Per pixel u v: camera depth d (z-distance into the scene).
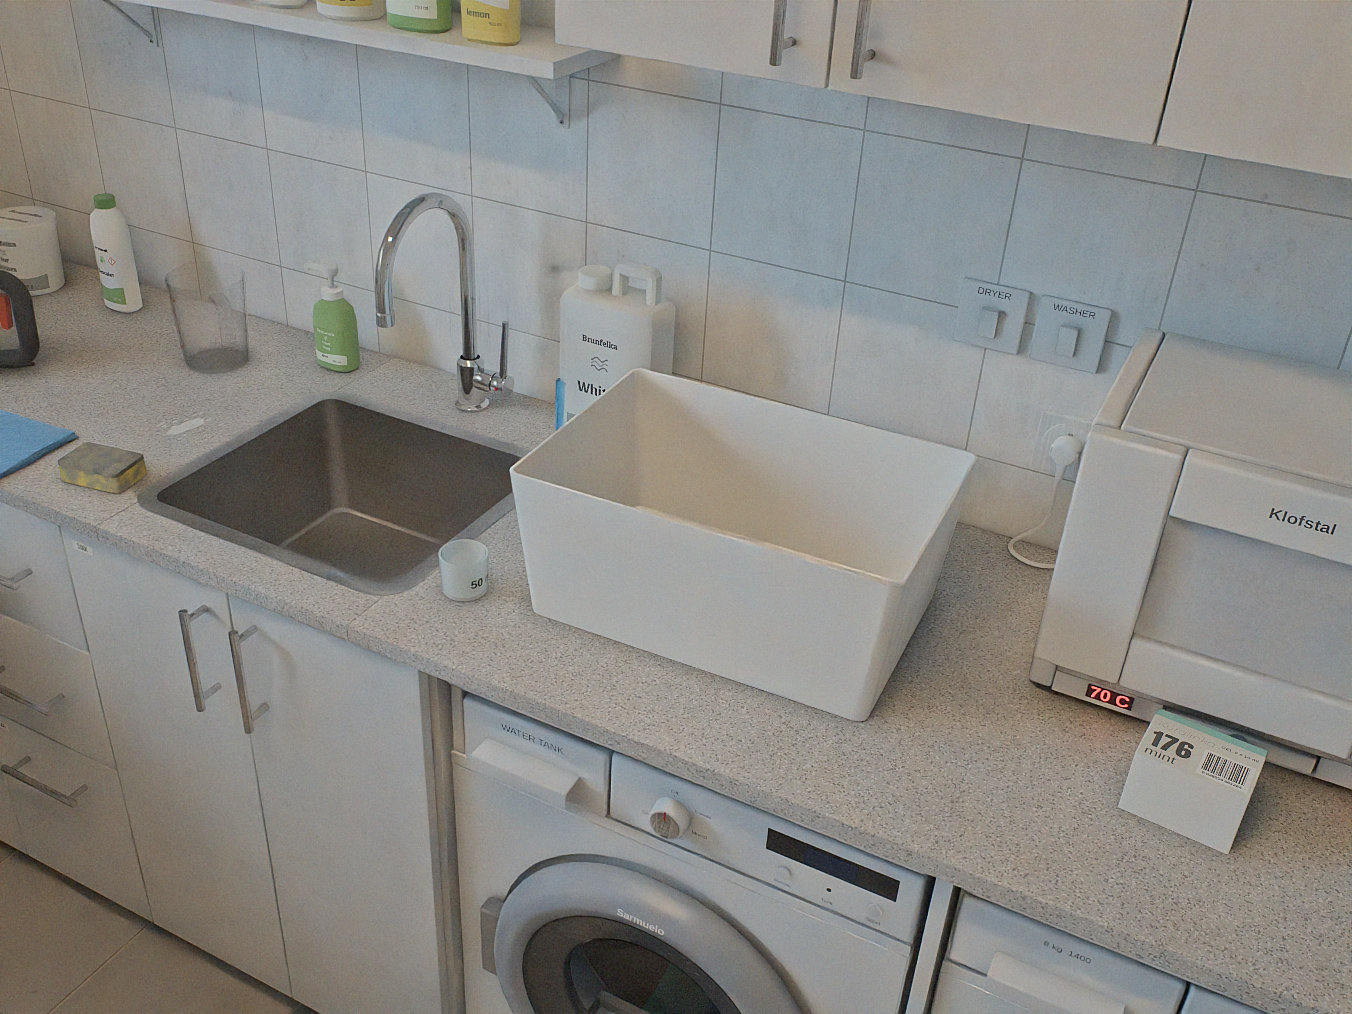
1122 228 1.509
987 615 1.588
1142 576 1.303
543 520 1.447
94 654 1.825
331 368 2.068
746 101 1.656
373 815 1.679
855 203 1.649
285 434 1.930
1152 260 1.510
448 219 1.967
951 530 1.533
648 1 1.304
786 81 1.274
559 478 1.541
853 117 1.600
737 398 1.630
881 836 1.261
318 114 1.993
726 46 1.287
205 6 1.781
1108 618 1.343
